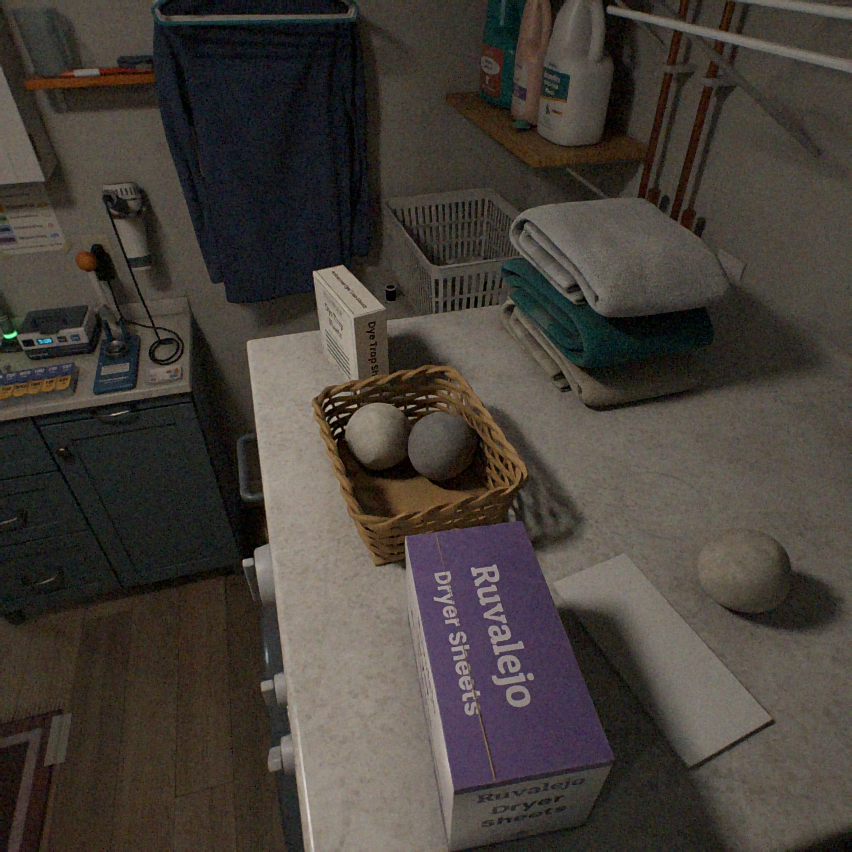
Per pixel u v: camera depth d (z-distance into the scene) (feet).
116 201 4.632
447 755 1.036
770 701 1.442
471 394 1.986
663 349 2.160
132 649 6.366
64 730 5.731
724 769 1.327
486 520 1.738
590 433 2.181
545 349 2.427
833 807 1.271
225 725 5.775
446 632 1.211
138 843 5.041
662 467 2.048
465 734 1.062
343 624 1.597
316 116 5.034
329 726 1.397
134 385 5.051
